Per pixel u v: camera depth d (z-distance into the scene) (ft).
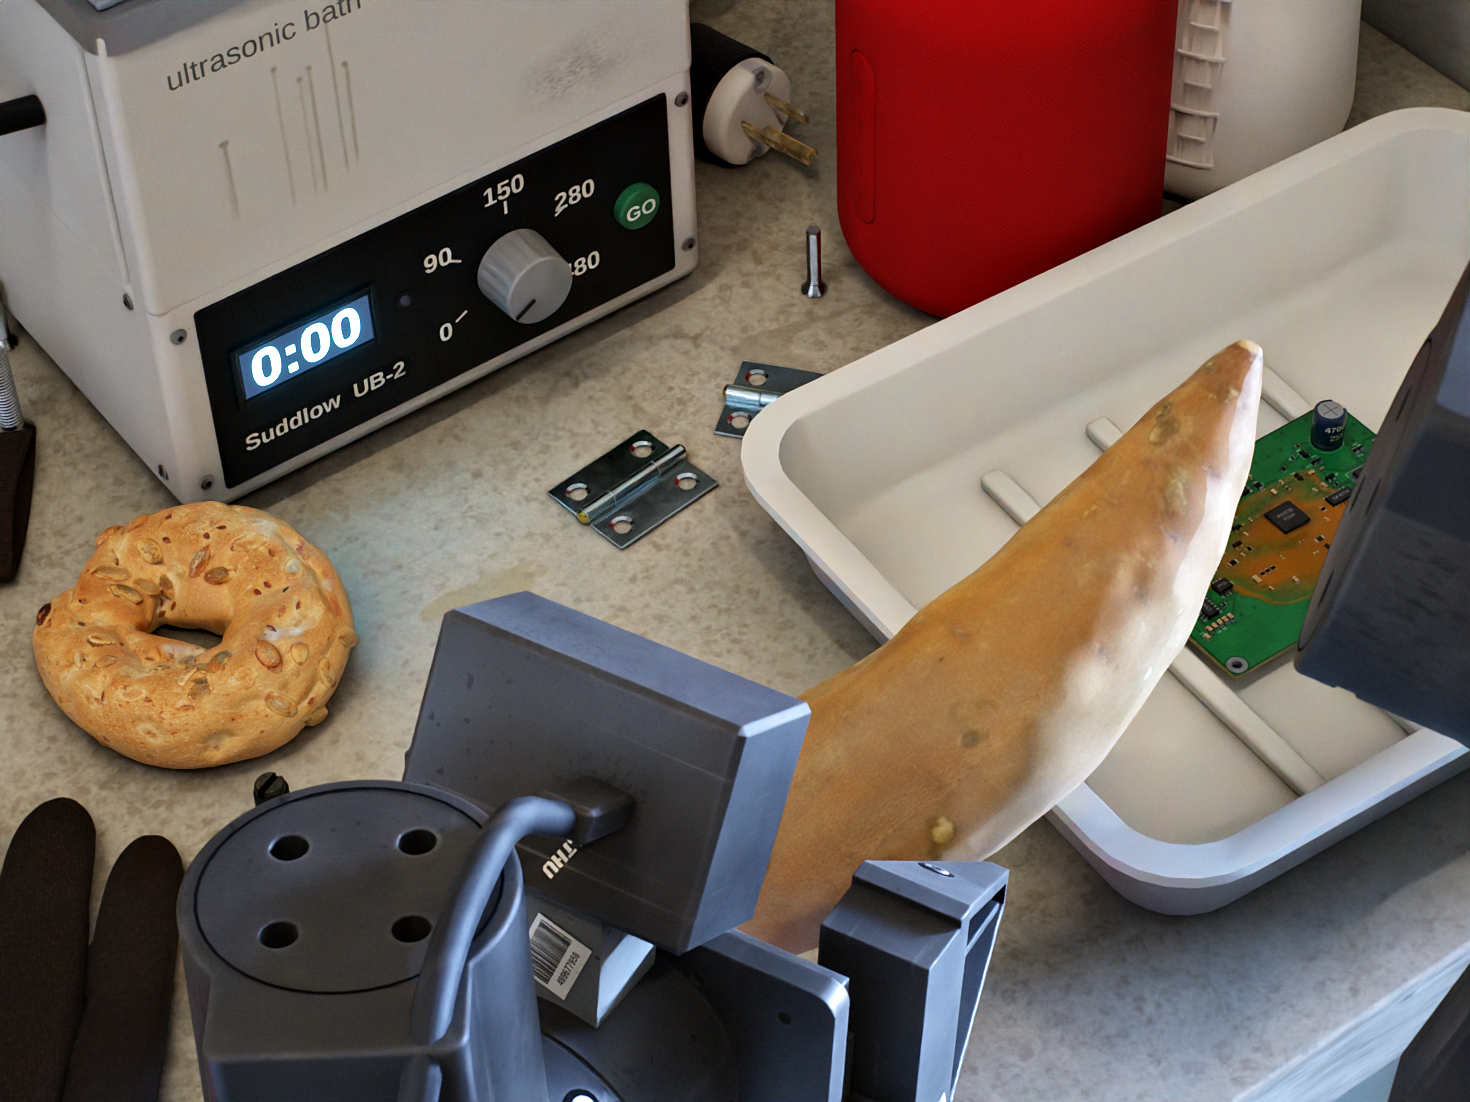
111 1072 2.848
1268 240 3.478
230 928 1.896
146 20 2.919
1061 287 3.358
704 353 3.526
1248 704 3.145
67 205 3.197
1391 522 1.660
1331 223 3.517
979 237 3.401
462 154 3.252
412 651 3.239
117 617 3.176
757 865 2.107
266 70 3.040
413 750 2.108
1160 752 3.107
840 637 3.235
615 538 3.331
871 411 3.284
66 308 3.357
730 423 3.446
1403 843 3.035
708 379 3.497
